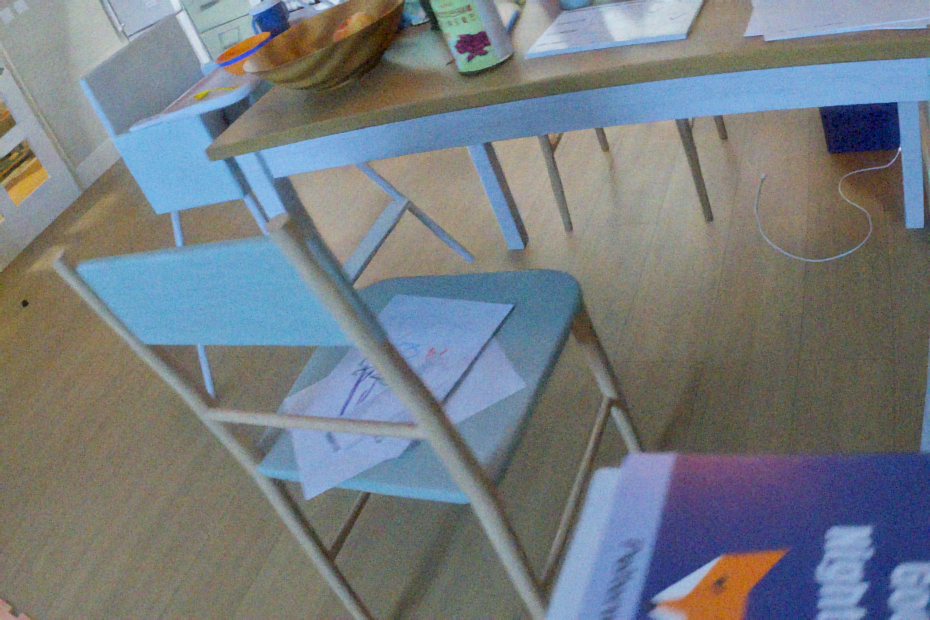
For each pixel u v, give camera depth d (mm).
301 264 585
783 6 798
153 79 1626
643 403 1435
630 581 286
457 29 915
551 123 951
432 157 2628
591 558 369
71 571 1633
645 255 1780
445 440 748
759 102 820
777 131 1987
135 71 1578
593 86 847
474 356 982
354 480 898
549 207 2098
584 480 1063
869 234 1534
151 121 1440
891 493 265
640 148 2172
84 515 1788
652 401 1430
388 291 1188
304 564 1422
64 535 1752
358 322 636
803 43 717
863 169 1712
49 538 1764
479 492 804
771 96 808
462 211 2255
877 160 1724
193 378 892
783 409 1291
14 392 2517
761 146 1958
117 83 1536
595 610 281
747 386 1365
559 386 1555
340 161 1127
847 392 1257
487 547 1309
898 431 1148
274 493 1010
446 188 2407
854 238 1548
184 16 4258
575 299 1009
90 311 2778
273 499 1014
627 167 2115
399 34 1251
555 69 875
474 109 979
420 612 1247
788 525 276
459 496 825
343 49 1034
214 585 1453
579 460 1387
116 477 1866
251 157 1170
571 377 1562
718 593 266
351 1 1231
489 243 2066
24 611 1571
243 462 974
